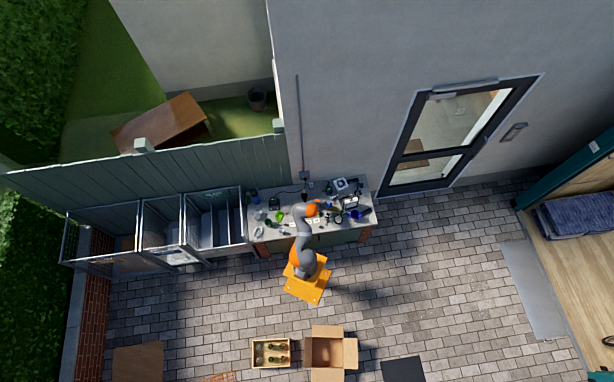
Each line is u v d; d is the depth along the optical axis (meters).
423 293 3.936
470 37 2.147
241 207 3.420
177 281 4.116
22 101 4.411
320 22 1.894
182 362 3.730
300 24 1.888
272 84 5.197
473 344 3.683
